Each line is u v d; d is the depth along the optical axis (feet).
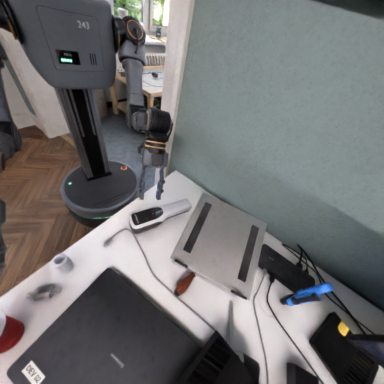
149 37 7.731
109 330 1.217
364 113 1.252
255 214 2.383
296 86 1.391
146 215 1.780
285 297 1.582
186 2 1.451
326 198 1.724
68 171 4.974
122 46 2.140
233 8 1.357
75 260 1.510
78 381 1.035
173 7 1.544
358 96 1.224
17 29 1.540
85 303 1.284
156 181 3.313
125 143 6.465
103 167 3.951
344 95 1.261
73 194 3.596
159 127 1.531
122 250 1.659
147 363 1.153
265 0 1.234
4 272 3.126
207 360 1.152
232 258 1.561
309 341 1.503
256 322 1.520
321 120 1.416
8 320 0.995
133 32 2.117
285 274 1.804
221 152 2.155
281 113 1.553
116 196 3.810
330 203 1.728
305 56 1.269
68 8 1.635
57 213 4.080
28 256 3.374
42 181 4.556
